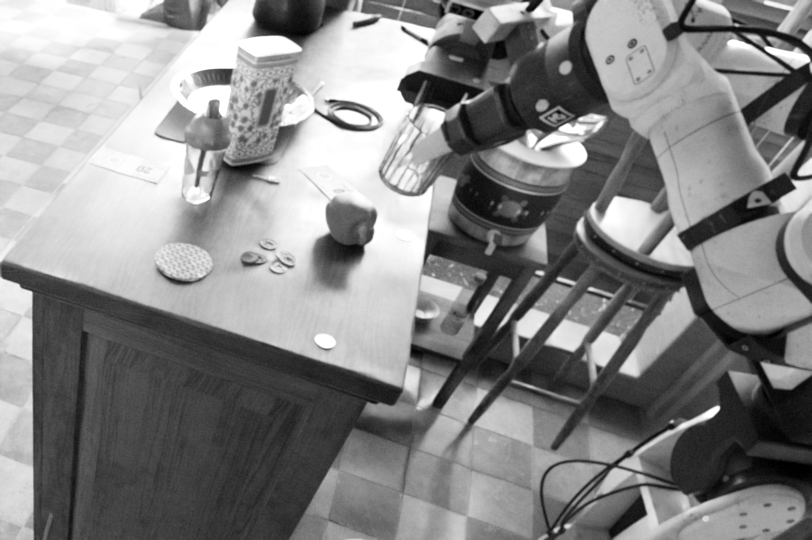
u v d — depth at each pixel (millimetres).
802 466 798
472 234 1790
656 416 2259
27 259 1040
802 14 1380
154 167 1222
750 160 505
